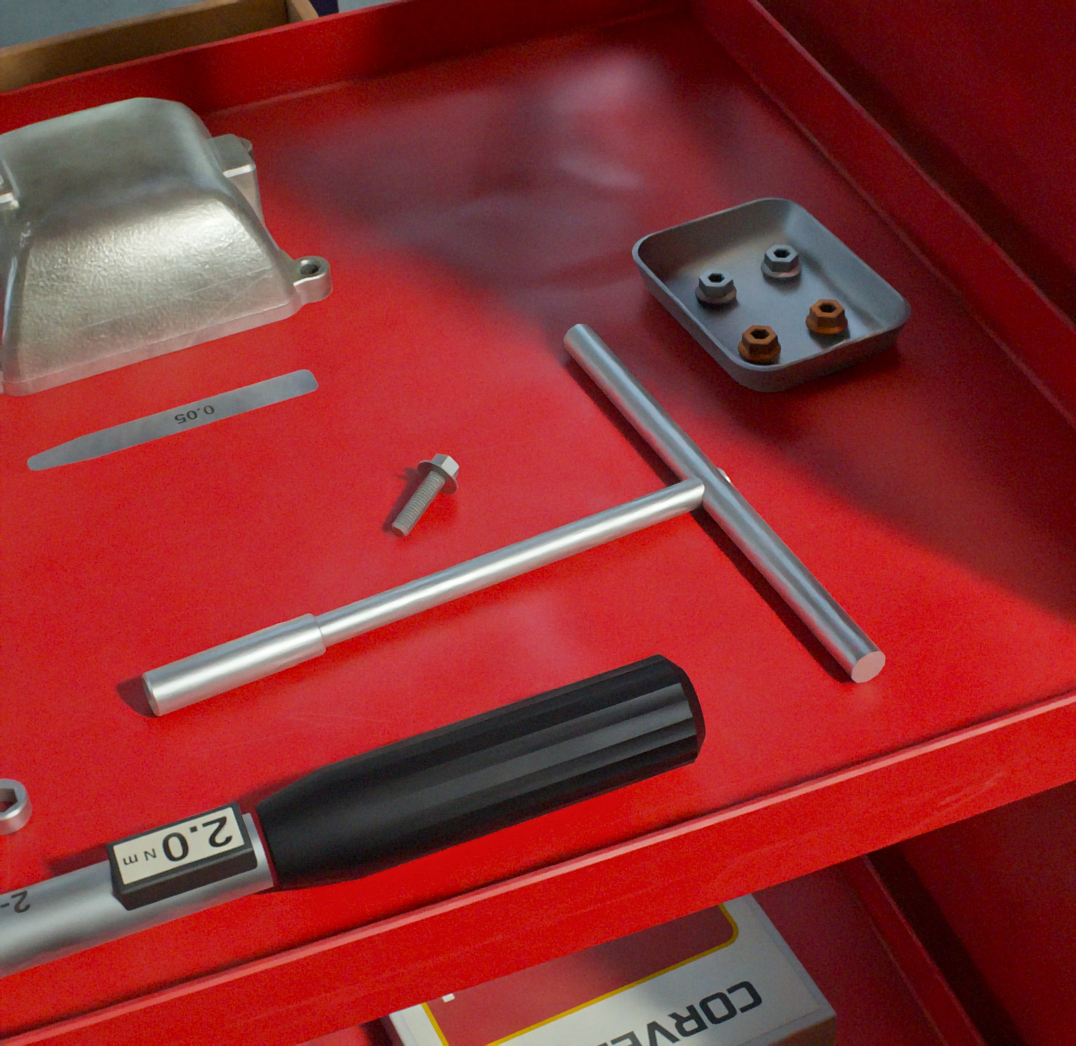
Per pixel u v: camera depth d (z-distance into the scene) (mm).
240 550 619
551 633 586
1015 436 640
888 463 633
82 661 587
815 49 799
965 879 882
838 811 510
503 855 528
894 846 953
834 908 952
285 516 629
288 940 511
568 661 578
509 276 716
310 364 685
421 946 484
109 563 617
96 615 601
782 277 699
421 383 674
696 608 591
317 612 597
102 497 640
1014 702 558
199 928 515
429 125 793
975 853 864
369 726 563
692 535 614
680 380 668
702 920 920
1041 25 636
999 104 676
